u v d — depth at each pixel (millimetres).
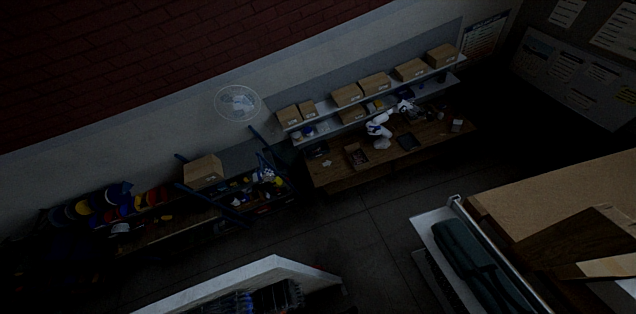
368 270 3602
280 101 2996
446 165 4125
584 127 2913
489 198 1841
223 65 2448
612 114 2620
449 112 3688
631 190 1700
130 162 3158
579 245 1121
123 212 3645
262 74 2645
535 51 2963
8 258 4071
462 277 1593
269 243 4178
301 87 2913
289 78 2780
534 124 3457
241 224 4202
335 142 3917
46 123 2480
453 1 2606
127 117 2636
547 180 1821
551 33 2748
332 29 2461
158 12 1978
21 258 3499
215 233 4238
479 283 1528
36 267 3581
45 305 4458
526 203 1774
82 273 4669
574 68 2699
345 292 3531
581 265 1348
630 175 1742
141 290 4348
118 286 4500
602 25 2368
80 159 2921
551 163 3543
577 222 1060
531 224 1706
